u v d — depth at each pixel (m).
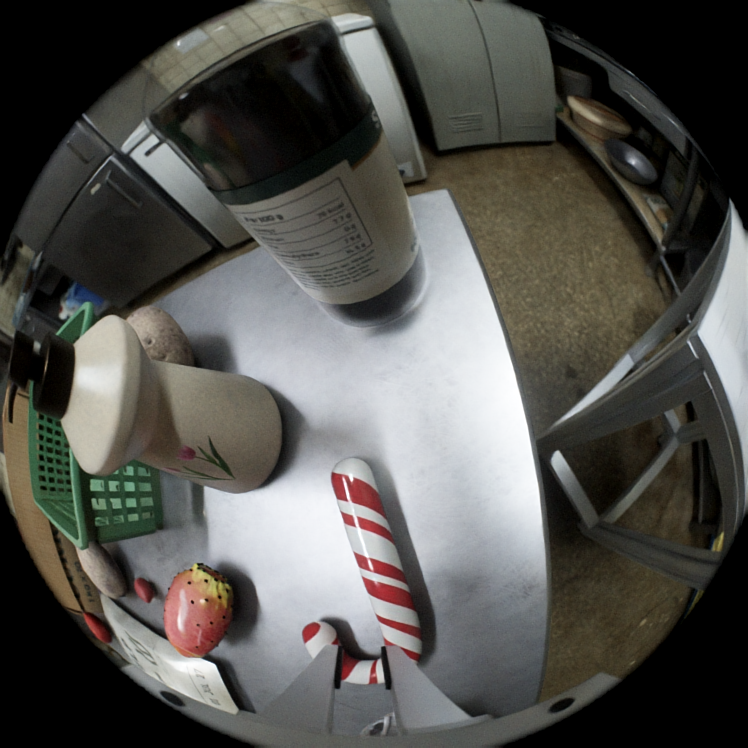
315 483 0.189
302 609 0.168
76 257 0.917
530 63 0.630
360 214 0.116
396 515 0.173
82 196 0.647
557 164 1.085
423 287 0.197
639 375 0.221
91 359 0.085
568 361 0.894
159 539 0.208
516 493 0.160
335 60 0.062
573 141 1.102
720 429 0.114
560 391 0.880
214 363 0.233
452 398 0.183
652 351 0.809
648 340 0.597
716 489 0.510
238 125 0.065
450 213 0.215
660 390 0.195
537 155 1.122
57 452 0.258
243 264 0.253
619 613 0.583
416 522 0.169
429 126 1.079
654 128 0.561
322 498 0.186
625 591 0.612
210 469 0.148
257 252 0.252
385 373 0.196
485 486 0.165
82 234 0.825
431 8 0.413
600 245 0.949
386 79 0.690
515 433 0.168
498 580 0.147
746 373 0.090
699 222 0.563
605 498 0.751
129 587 0.205
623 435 0.784
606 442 0.797
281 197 0.095
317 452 0.194
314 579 0.172
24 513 0.128
